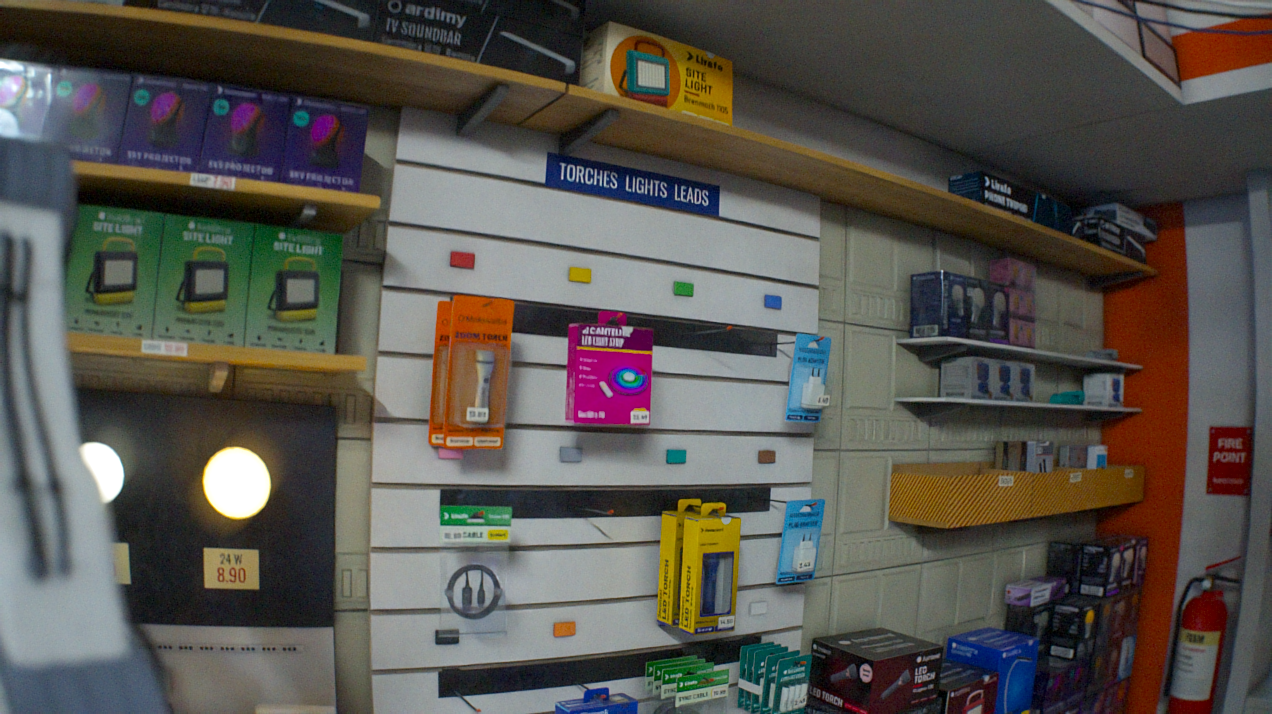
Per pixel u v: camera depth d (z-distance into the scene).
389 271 1.266
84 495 0.358
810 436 1.735
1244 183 1.948
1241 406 2.019
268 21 1.001
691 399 1.557
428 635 1.273
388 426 1.257
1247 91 1.379
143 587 1.037
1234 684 1.734
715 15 1.407
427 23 1.130
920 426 1.925
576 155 1.447
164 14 0.905
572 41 1.261
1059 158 1.998
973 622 2.043
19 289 0.382
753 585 1.638
